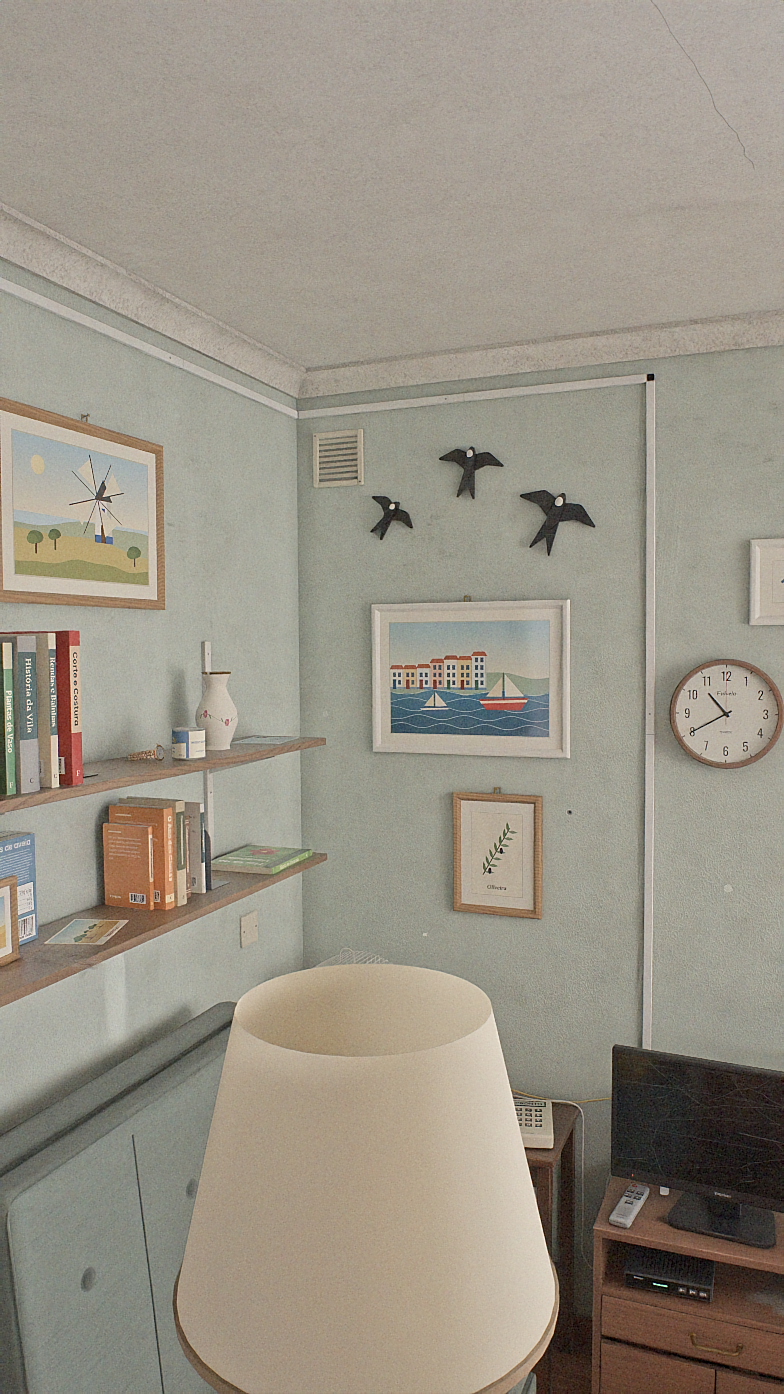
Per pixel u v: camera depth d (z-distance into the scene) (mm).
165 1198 1731
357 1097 750
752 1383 2047
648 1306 2126
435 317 2260
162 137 1438
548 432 2485
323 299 2135
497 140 1458
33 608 1819
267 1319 738
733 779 2355
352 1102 749
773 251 1875
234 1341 750
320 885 2797
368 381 2644
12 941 1622
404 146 1474
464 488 2567
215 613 2388
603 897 2490
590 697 2478
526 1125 2346
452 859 2641
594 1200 2535
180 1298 830
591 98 1342
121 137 1436
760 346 2273
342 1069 754
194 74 1277
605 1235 2144
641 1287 2148
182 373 2246
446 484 2596
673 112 1377
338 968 976
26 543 1790
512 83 1306
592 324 2313
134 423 2087
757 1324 2038
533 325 2320
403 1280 730
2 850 1666
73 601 1896
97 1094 1768
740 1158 2124
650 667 2407
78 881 1942
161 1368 1672
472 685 2587
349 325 2312
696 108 1366
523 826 2553
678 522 2375
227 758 2032
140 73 1272
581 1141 2541
